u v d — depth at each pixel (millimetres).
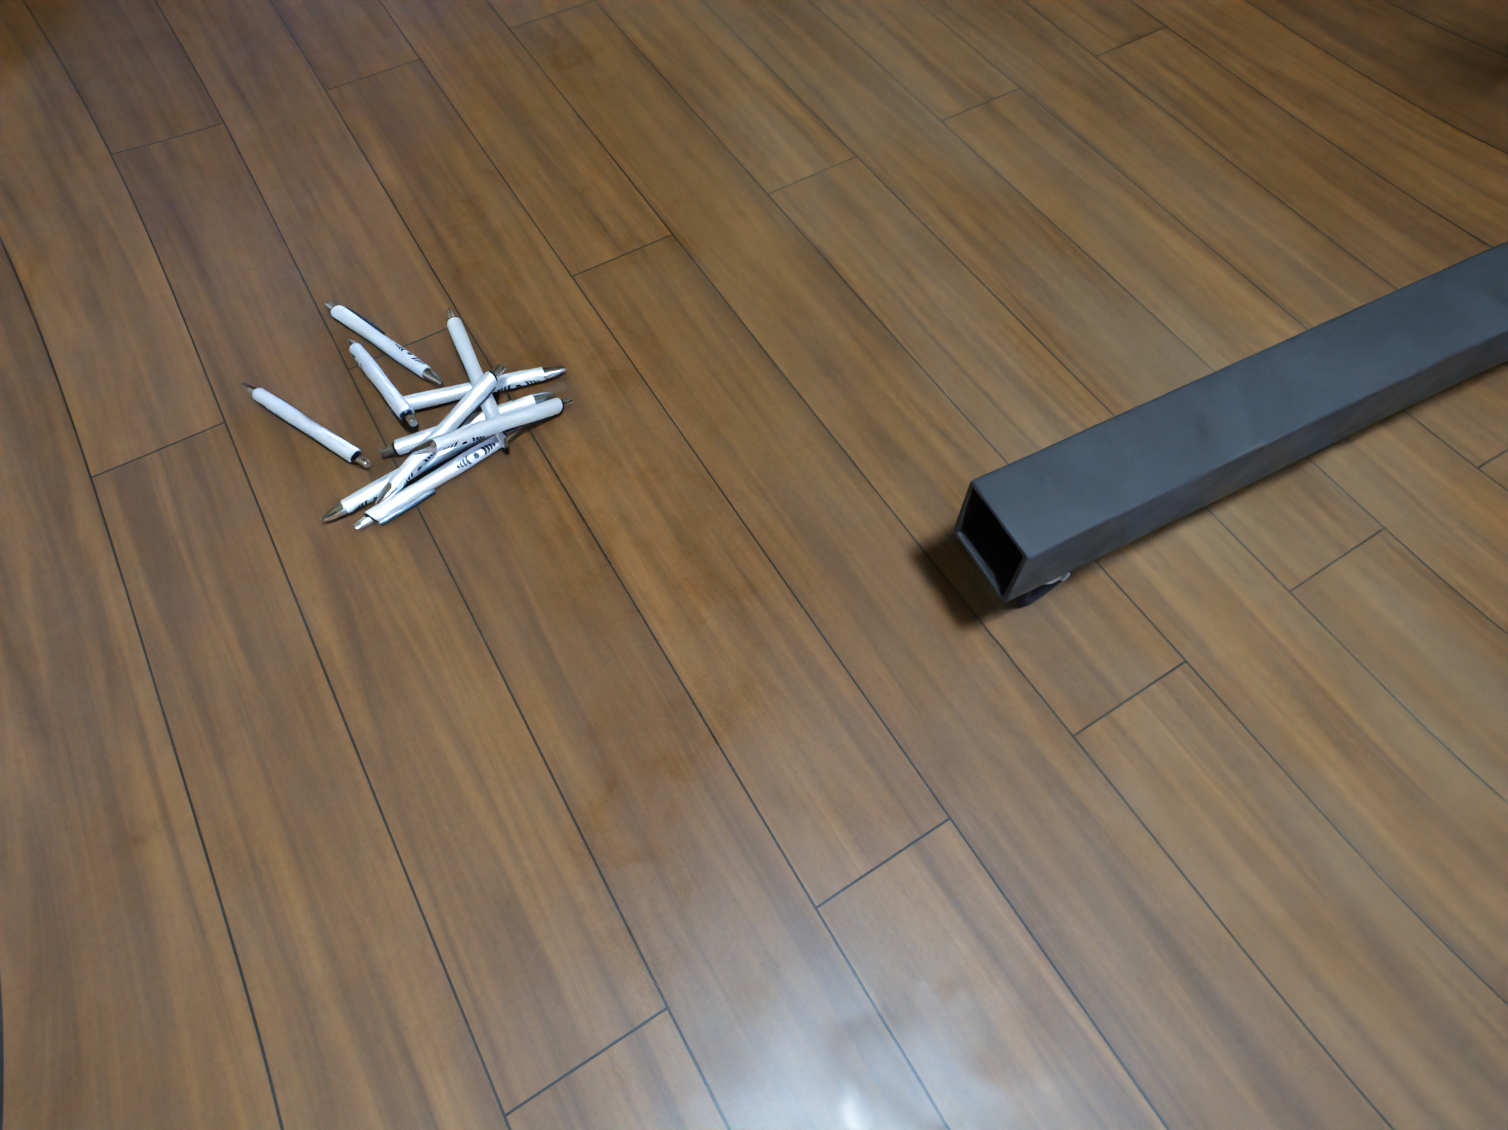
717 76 951
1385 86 942
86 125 902
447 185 868
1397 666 633
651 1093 507
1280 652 638
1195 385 563
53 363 758
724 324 784
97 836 573
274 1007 527
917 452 720
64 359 761
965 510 552
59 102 915
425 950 542
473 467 710
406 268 814
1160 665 632
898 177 876
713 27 993
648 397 745
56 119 903
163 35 973
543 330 780
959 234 839
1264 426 548
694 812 582
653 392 748
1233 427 548
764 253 826
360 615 648
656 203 857
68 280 804
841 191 866
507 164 883
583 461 714
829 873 564
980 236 837
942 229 842
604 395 746
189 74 945
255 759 597
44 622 644
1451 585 664
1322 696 622
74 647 635
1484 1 995
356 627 644
